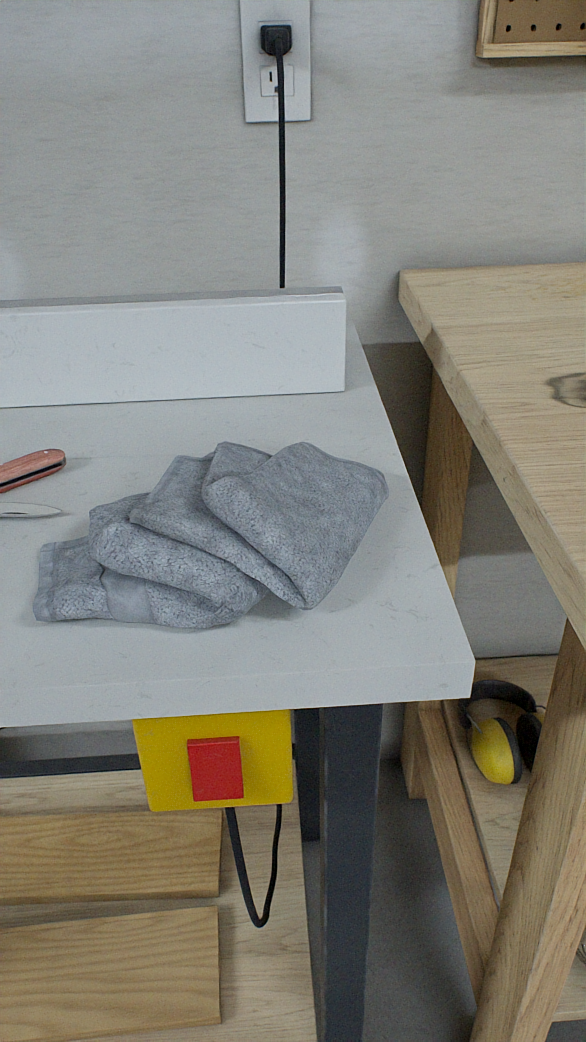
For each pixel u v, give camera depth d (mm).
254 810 1123
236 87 823
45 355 665
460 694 434
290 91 823
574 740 602
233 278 935
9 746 1366
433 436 1028
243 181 875
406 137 861
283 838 1085
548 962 729
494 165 883
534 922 721
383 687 427
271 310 655
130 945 949
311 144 859
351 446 620
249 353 675
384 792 1387
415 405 1045
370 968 1139
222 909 1003
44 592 464
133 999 898
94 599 440
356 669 418
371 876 600
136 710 425
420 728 1229
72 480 587
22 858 1048
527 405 629
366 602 463
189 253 916
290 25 790
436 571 486
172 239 905
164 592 444
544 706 1220
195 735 447
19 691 412
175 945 948
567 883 655
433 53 817
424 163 877
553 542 488
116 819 1094
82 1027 875
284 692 425
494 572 1215
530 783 712
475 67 827
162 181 870
